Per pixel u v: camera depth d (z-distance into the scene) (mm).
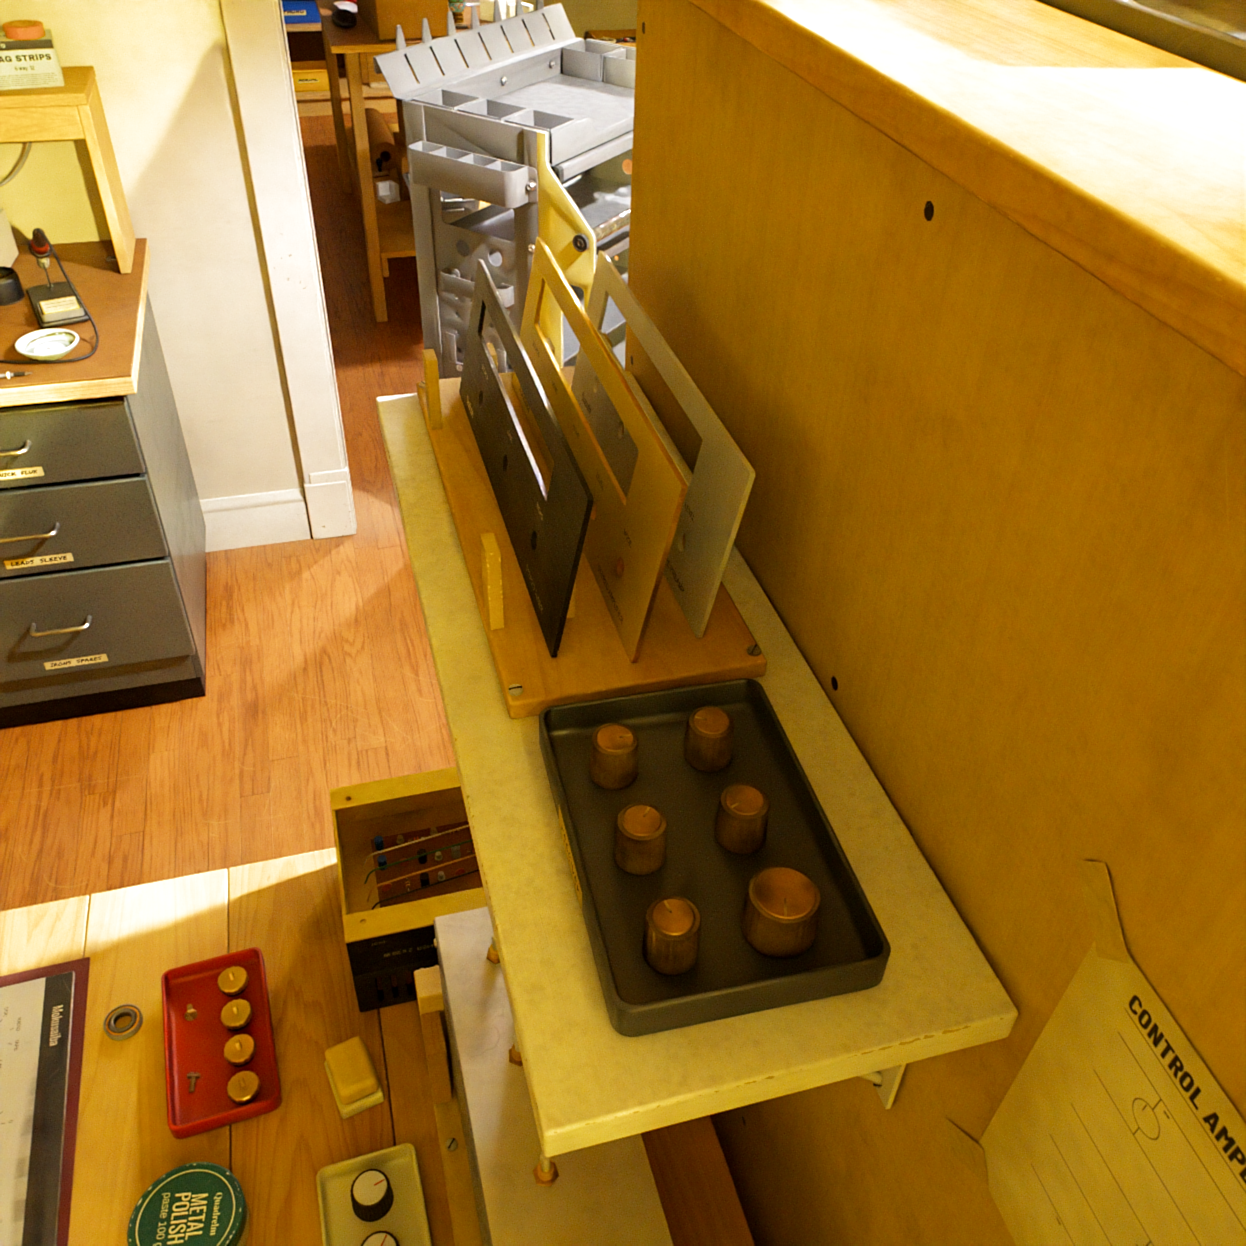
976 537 440
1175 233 303
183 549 2261
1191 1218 374
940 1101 546
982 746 459
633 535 591
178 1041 955
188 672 2271
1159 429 335
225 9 2073
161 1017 976
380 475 3054
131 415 1910
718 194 652
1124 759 373
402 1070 944
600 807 528
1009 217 361
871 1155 643
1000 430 414
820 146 520
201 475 2652
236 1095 905
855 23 489
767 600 659
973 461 435
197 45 2113
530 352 782
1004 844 454
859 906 473
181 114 2176
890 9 513
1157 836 363
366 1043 962
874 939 461
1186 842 351
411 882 1013
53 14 2025
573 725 563
